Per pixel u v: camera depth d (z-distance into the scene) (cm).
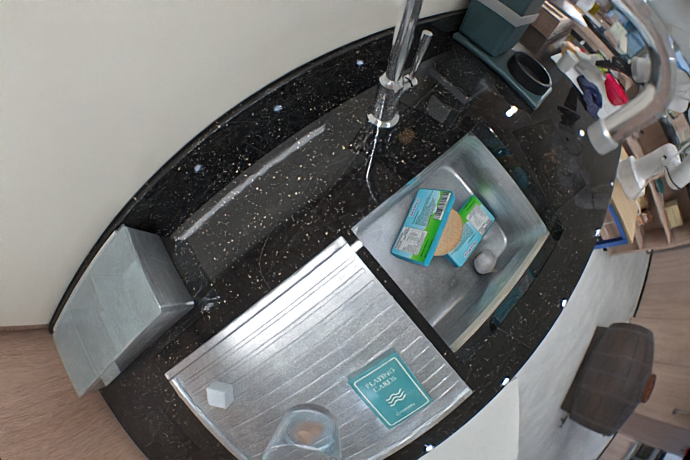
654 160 28.3
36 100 5.6
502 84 34.6
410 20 15.3
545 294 26.8
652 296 88.7
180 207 29.1
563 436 85.6
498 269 40.2
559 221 29.3
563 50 38.7
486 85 34.2
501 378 24.4
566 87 36.5
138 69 12.5
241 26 16.3
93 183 16.3
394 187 29.7
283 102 29.2
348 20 23.4
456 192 47.6
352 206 29.2
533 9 21.0
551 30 38.0
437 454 34.2
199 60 16.6
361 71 33.9
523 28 26.9
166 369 24.2
